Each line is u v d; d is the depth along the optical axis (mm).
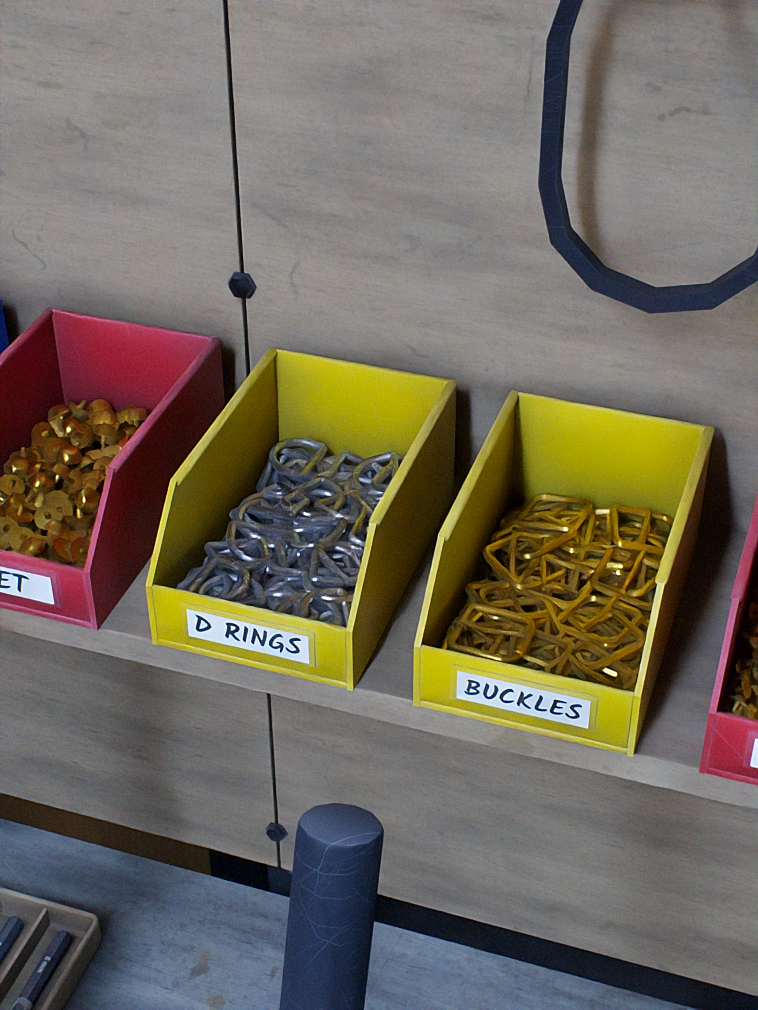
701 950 1072
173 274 891
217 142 833
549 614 783
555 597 818
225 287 884
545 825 1051
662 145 755
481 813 1064
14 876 1189
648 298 739
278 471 874
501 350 850
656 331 813
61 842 1215
